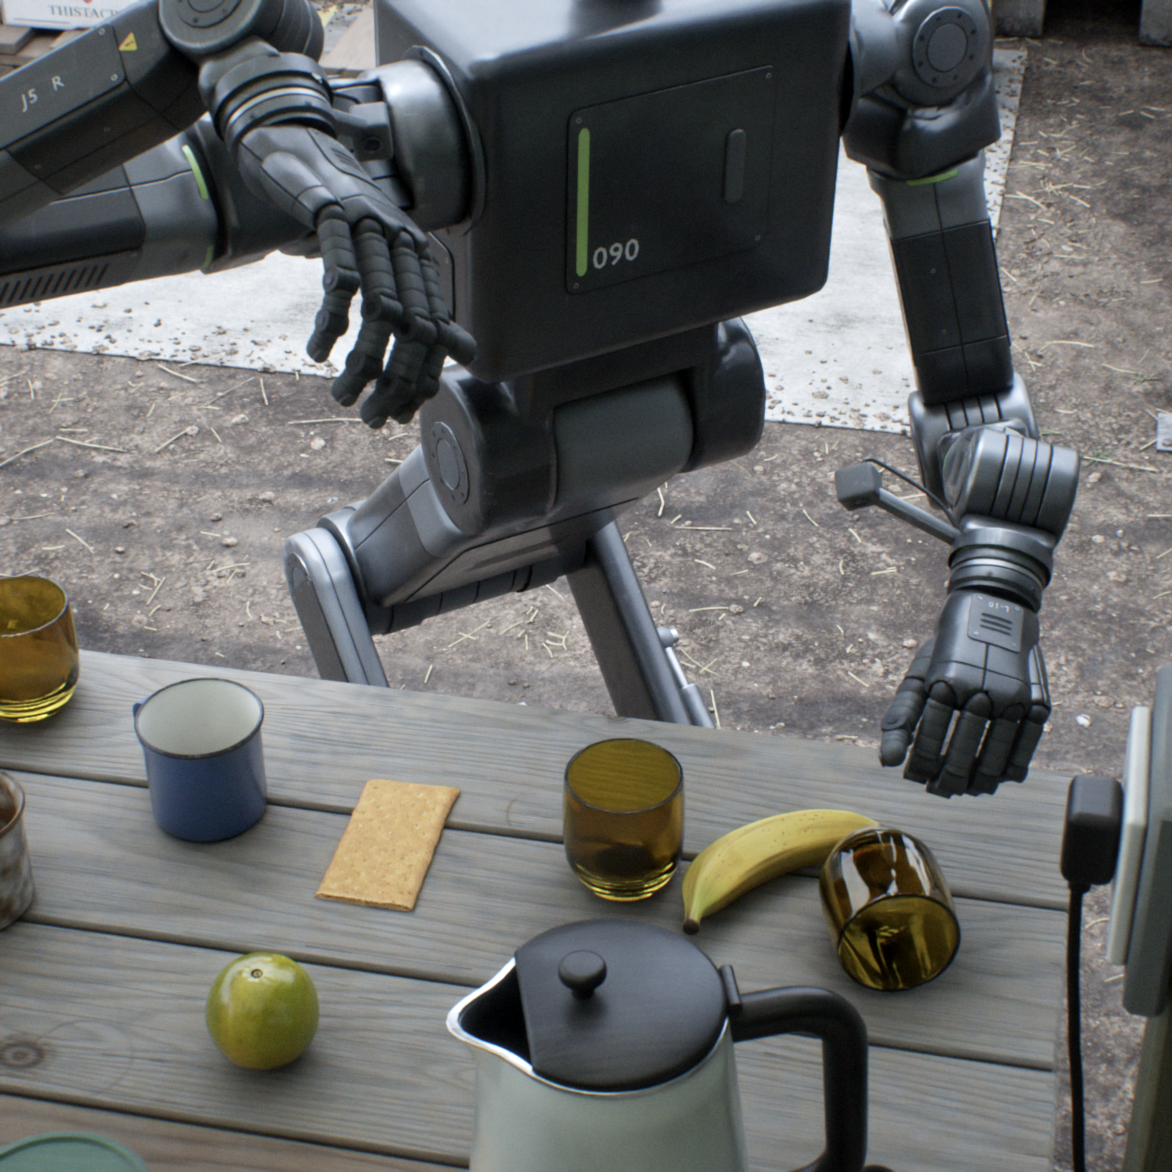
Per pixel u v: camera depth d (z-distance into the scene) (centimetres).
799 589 317.1
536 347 166.2
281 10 130.2
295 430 351.9
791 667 303.2
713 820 166.0
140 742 169.4
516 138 155.8
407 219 126.0
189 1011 151.8
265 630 311.5
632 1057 117.8
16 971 154.9
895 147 173.3
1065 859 109.1
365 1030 150.2
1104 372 361.9
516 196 158.4
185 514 334.4
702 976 122.3
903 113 172.4
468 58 153.5
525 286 162.8
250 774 163.4
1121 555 322.4
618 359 177.1
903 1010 150.9
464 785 169.5
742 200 167.6
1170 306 378.3
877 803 167.2
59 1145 128.5
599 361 176.4
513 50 153.7
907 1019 150.3
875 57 167.3
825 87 165.7
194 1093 146.1
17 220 138.2
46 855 164.1
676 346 179.2
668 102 159.9
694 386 182.7
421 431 185.4
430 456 185.0
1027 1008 150.9
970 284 179.7
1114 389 357.8
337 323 120.4
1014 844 163.5
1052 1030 149.3
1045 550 154.7
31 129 132.7
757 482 338.9
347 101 153.0
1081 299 380.6
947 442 179.9
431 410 182.0
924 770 148.2
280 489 339.1
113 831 166.0
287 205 123.5
